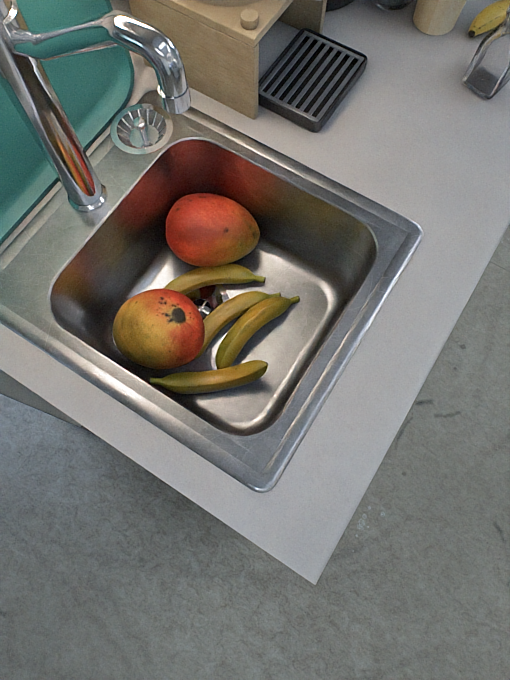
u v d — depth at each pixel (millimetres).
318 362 584
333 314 782
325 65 710
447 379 1504
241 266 787
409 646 1274
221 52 626
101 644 1276
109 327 775
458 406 1477
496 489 1400
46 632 1285
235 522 529
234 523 528
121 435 559
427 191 664
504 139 692
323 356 586
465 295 615
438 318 604
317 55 737
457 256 632
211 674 1254
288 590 1317
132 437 558
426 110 708
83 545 1353
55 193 660
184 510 1382
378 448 554
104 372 580
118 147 662
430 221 649
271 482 539
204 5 597
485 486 1403
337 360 583
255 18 574
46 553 1346
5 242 639
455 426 1458
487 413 1470
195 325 679
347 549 1349
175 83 340
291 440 553
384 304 611
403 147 687
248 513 532
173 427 558
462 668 1258
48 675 1254
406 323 602
